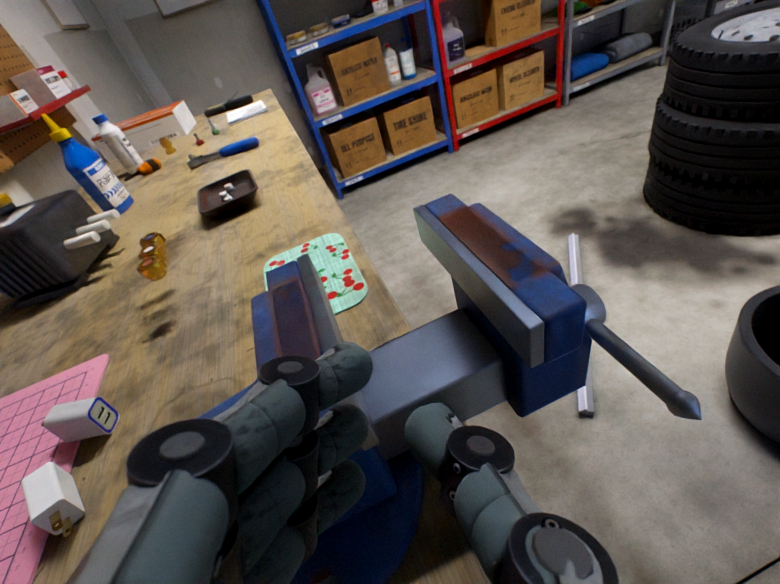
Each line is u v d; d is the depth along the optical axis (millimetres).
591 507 978
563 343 168
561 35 2575
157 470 53
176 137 1330
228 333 444
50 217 609
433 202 247
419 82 2435
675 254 1529
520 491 81
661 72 2892
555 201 2011
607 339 241
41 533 308
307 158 825
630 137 2299
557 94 2822
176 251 647
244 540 68
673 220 1676
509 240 198
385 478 224
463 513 80
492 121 2765
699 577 833
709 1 2595
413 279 1838
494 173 2405
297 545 88
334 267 484
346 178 2651
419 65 2763
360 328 393
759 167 1327
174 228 726
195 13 2220
